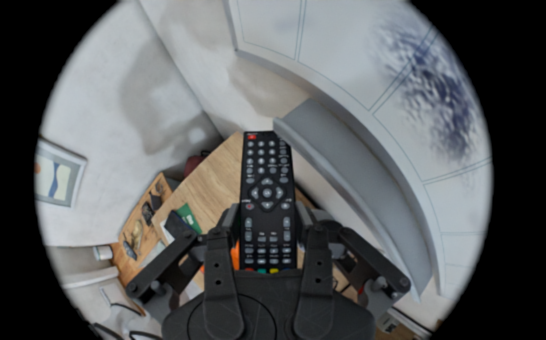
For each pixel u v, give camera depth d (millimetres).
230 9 57
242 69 162
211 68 225
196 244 71
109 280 757
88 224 376
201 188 382
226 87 258
